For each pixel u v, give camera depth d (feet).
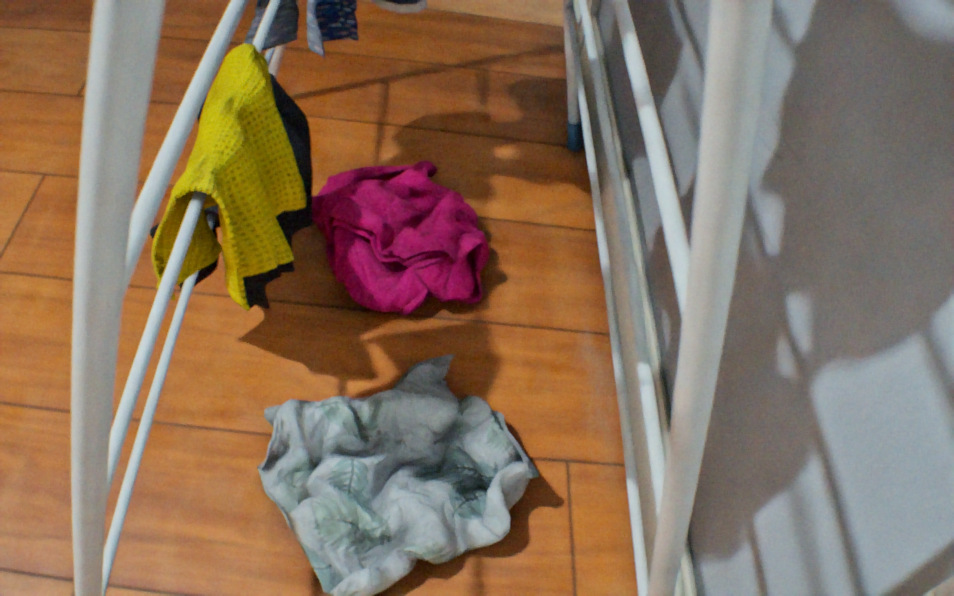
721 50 0.668
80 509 1.129
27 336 3.022
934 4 1.491
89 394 0.911
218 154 1.853
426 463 2.875
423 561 2.687
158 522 2.622
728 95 0.696
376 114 4.267
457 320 3.410
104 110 0.625
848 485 1.677
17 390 2.856
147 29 0.584
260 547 2.628
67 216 3.473
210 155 1.846
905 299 1.544
